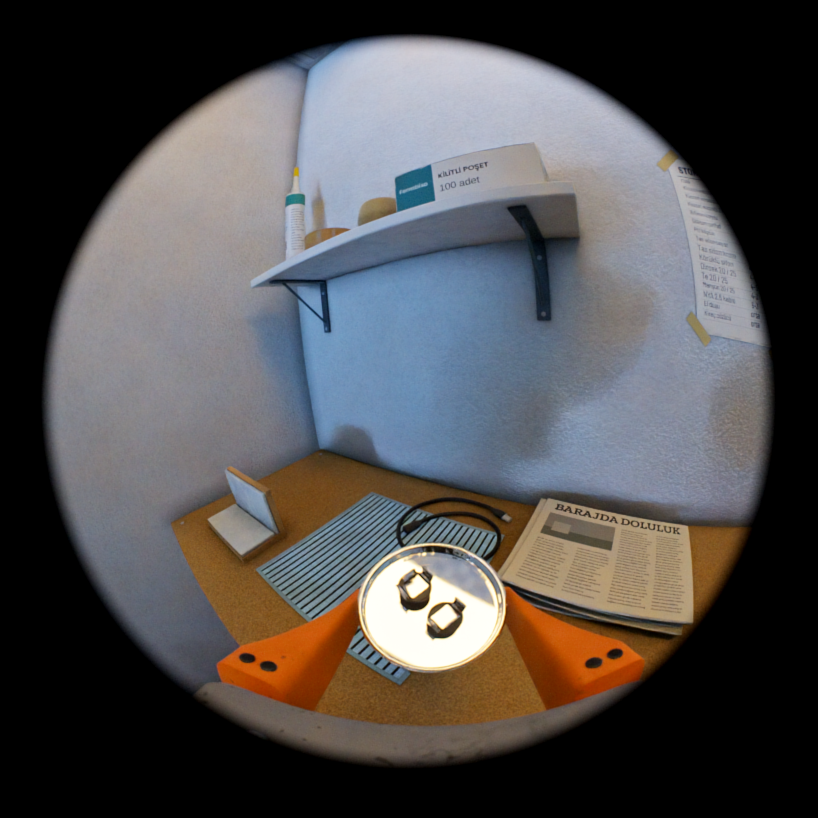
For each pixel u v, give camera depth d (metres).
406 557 0.120
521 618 0.073
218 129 0.339
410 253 0.460
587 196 0.283
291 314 0.700
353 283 0.585
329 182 0.541
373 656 0.218
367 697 0.164
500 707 0.137
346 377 0.675
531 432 0.453
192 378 0.495
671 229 0.217
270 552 0.387
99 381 0.298
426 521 0.462
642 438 0.338
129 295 0.330
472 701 0.152
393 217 0.304
